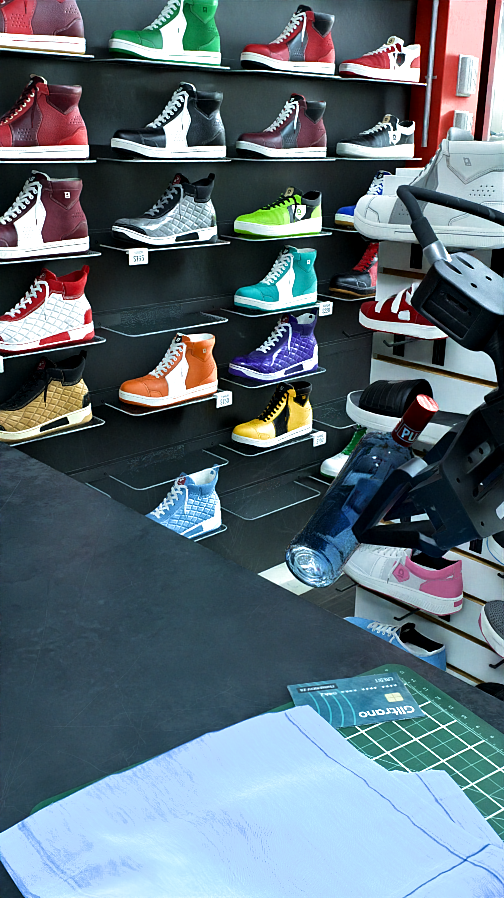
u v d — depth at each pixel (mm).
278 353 2497
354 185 2719
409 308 1403
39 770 561
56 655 684
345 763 561
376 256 2708
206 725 607
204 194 2174
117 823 505
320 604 2841
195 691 643
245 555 2810
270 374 2476
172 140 2054
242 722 584
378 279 1526
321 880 470
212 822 500
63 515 932
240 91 2323
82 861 474
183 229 2151
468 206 466
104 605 757
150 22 2087
